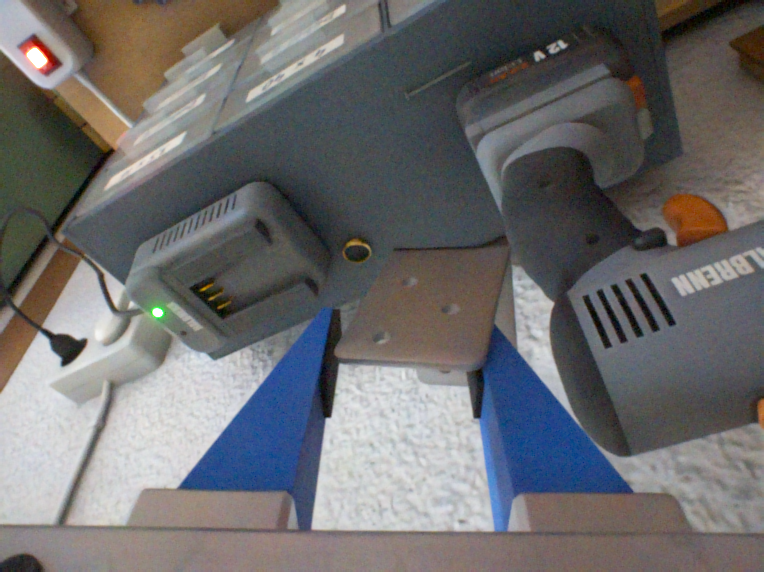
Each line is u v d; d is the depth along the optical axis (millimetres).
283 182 337
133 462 472
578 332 159
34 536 70
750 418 149
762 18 437
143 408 521
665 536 68
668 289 154
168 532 71
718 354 142
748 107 380
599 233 194
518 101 263
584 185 219
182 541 69
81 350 575
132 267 344
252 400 121
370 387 388
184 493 93
